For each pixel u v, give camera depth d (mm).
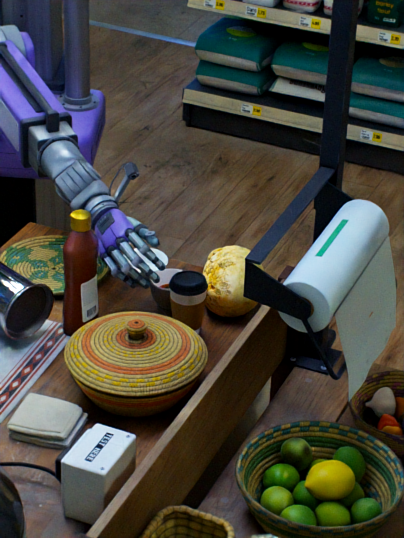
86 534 1881
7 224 3306
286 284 2070
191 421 2116
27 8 3050
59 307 2568
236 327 2535
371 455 2185
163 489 2073
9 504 1972
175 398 2286
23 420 2243
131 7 6003
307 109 4858
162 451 2031
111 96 5269
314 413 2366
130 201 4611
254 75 4882
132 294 2613
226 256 2509
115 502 1934
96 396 2271
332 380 2446
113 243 2439
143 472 1989
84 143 2960
